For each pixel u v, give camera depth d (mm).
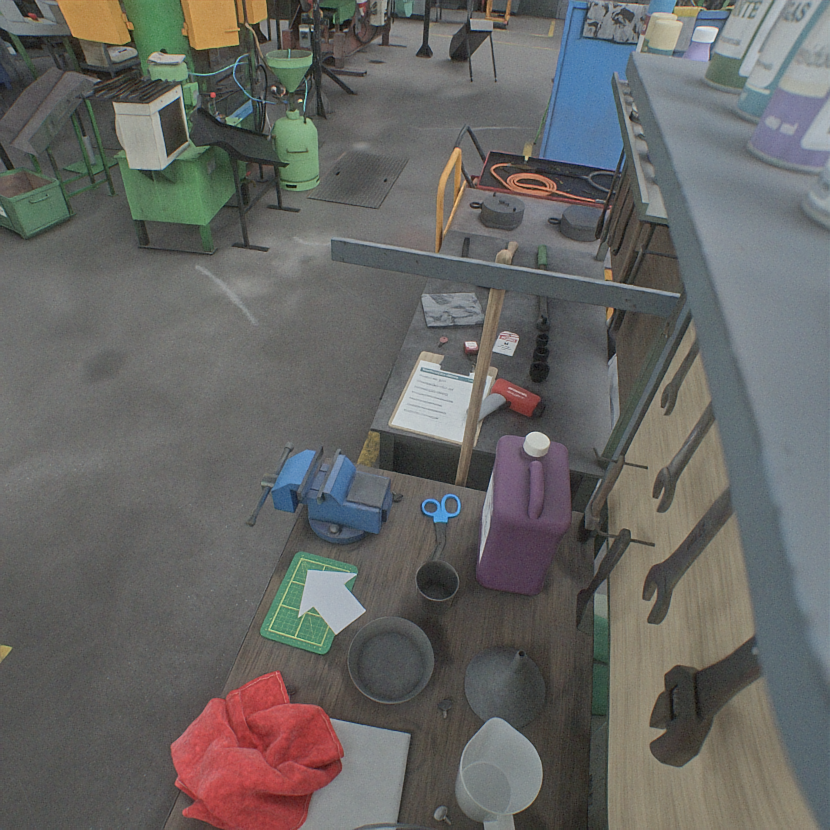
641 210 945
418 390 1505
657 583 582
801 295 243
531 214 2471
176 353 2867
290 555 1117
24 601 1885
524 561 1000
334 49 6571
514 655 957
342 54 6596
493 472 1061
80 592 1928
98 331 2963
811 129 342
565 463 998
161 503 2220
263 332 3030
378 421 1420
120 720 1644
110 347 2874
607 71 2908
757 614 155
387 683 953
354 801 815
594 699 1229
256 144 3589
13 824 1494
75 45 6487
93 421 2506
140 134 2873
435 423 1421
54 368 2740
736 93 497
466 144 5200
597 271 2008
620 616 840
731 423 200
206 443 2453
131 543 2085
